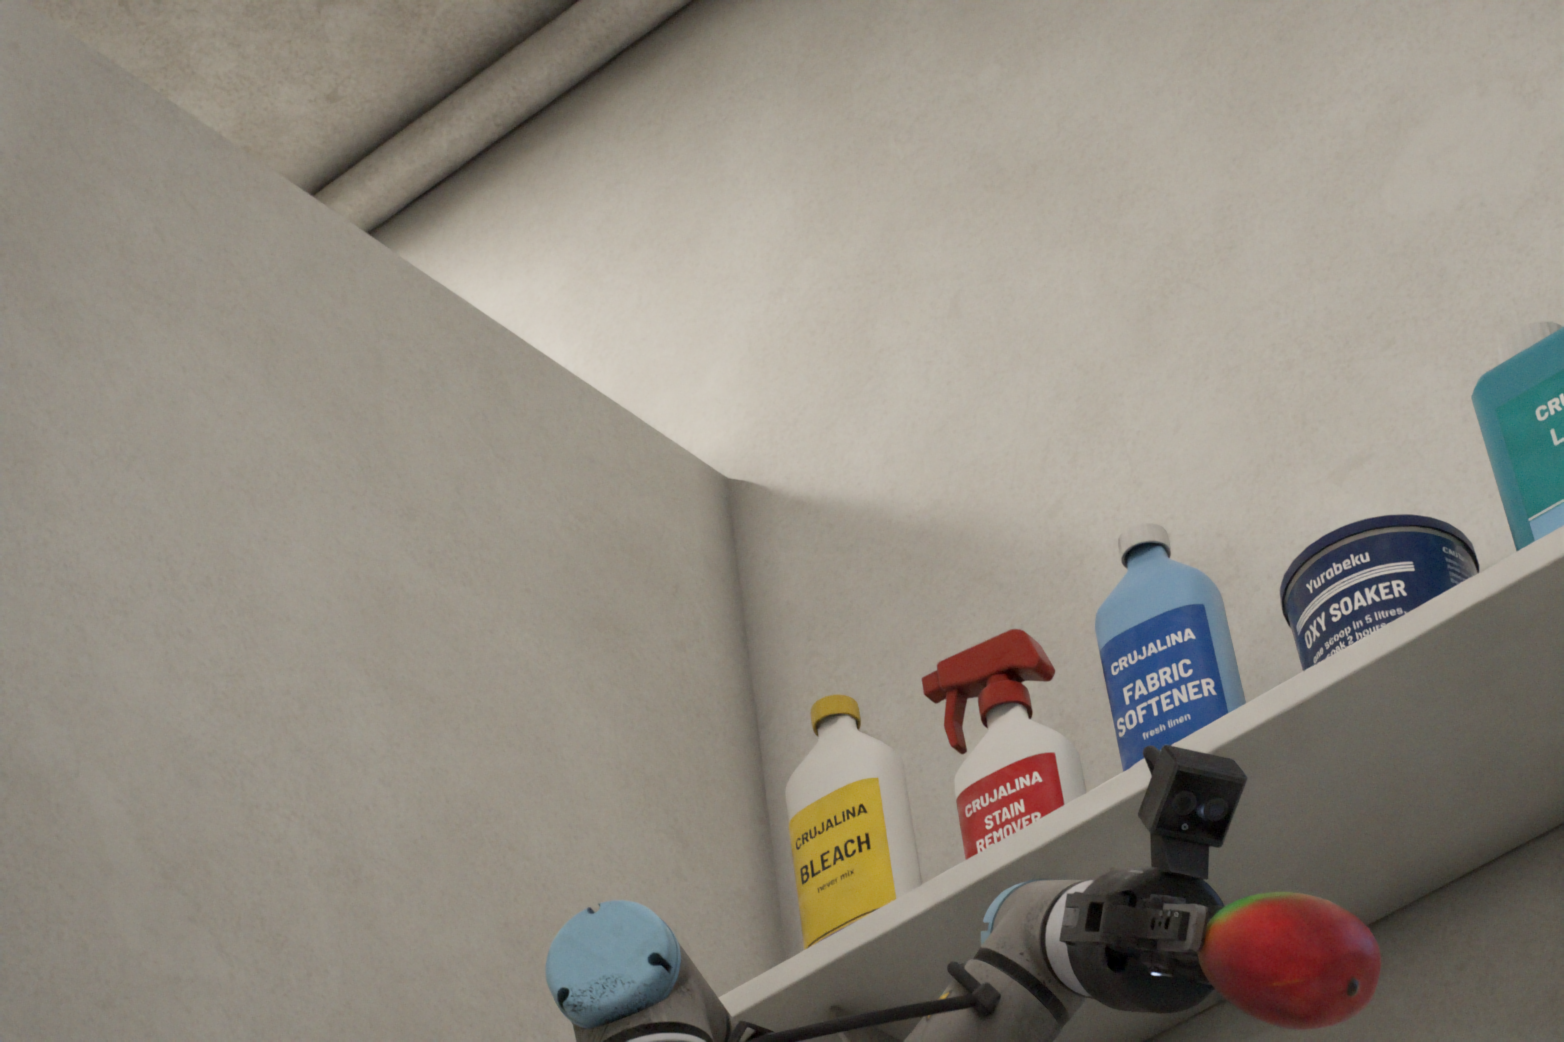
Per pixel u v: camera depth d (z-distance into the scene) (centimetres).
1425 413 242.9
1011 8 290.1
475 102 324.3
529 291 315.1
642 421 279.4
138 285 231.5
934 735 259.0
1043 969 186.9
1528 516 210.5
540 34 322.0
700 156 307.9
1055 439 264.6
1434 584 215.1
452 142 326.5
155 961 201.2
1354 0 265.2
